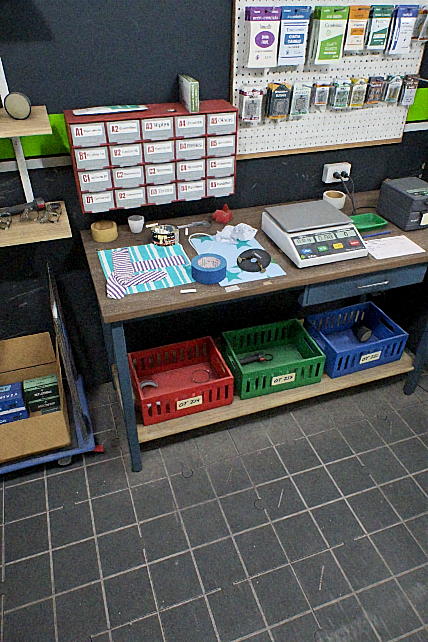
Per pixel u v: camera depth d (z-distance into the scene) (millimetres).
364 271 1686
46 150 1667
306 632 1520
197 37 1615
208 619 1548
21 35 1449
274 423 2218
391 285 1820
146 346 2366
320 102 1823
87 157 1572
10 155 1638
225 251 1754
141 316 1472
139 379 2173
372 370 2245
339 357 2110
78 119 1513
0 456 1768
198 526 1805
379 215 2026
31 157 1665
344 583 1642
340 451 2092
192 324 2382
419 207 1841
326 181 2093
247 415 2256
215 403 2018
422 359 2210
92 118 1525
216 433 2167
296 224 1718
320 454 2078
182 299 1499
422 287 2456
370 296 2710
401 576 1663
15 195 1723
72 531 1784
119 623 1536
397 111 2022
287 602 1591
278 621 1545
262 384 2154
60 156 1695
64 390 2171
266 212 1845
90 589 1619
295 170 2053
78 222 1864
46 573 1660
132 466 1986
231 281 1586
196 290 1542
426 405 2318
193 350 2196
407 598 1606
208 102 1722
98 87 1605
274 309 2513
